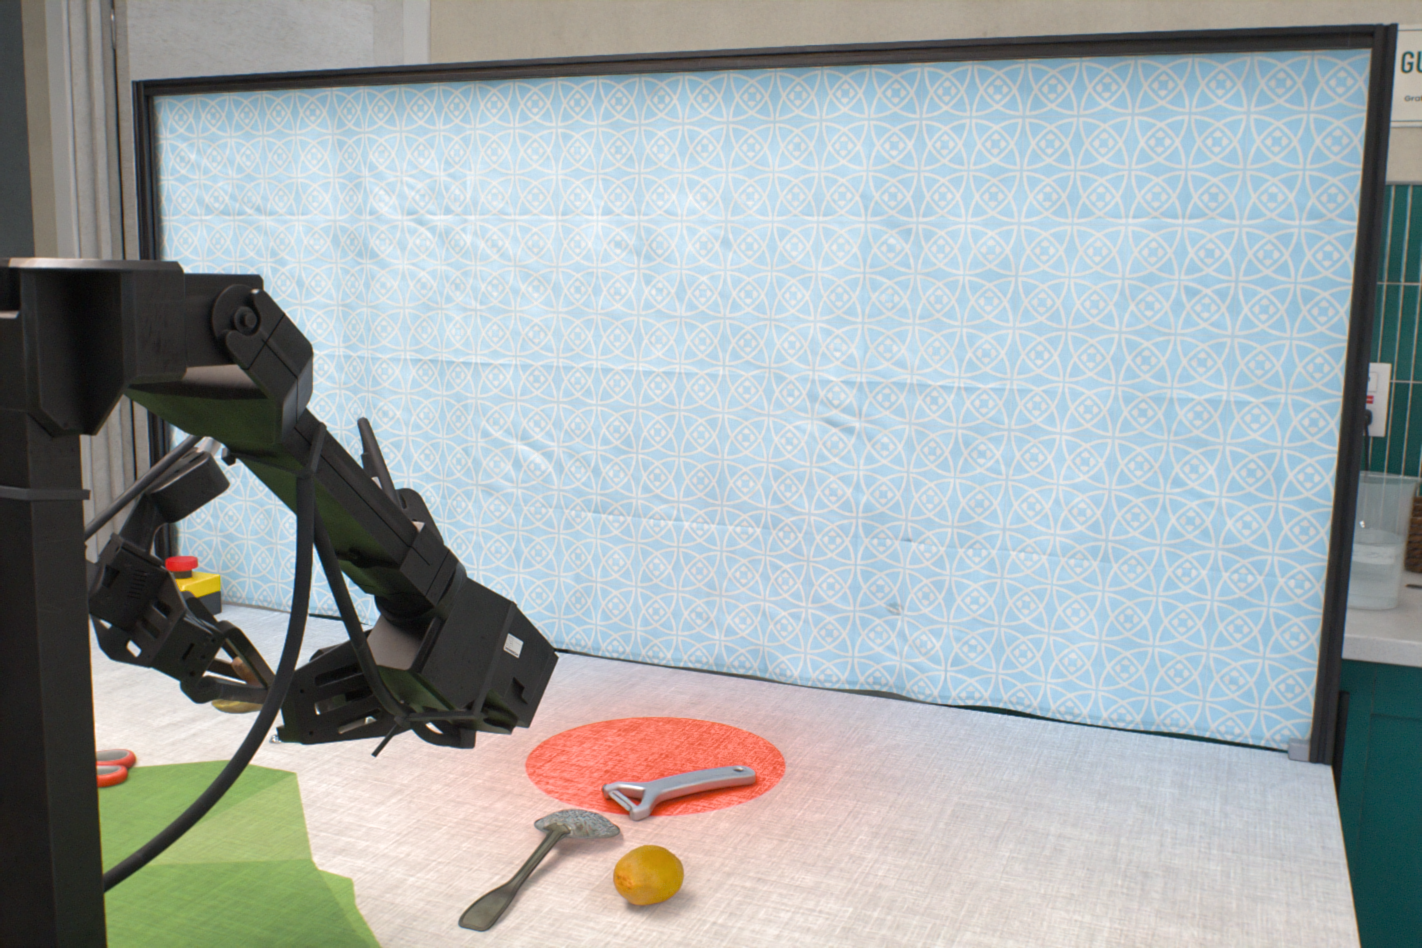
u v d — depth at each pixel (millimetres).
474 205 1590
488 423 1623
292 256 1707
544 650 718
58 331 441
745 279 1481
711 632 1560
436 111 1598
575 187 1544
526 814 1154
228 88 1669
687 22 2362
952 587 1438
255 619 1748
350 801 1174
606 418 1569
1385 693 1545
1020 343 1382
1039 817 1163
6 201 2959
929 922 975
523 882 1016
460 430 1640
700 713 1418
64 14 2896
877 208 1412
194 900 987
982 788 1226
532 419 1607
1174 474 1337
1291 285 1274
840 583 1486
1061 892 1024
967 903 1005
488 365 1612
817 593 1495
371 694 791
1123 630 1375
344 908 981
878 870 1058
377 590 639
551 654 729
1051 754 1313
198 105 1730
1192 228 1297
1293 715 1323
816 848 1096
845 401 1451
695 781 1192
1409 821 1561
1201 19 2043
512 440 1618
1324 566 1292
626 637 1600
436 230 1622
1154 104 1292
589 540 1602
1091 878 1048
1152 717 1381
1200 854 1092
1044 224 1355
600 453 1579
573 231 1553
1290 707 1324
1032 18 2138
